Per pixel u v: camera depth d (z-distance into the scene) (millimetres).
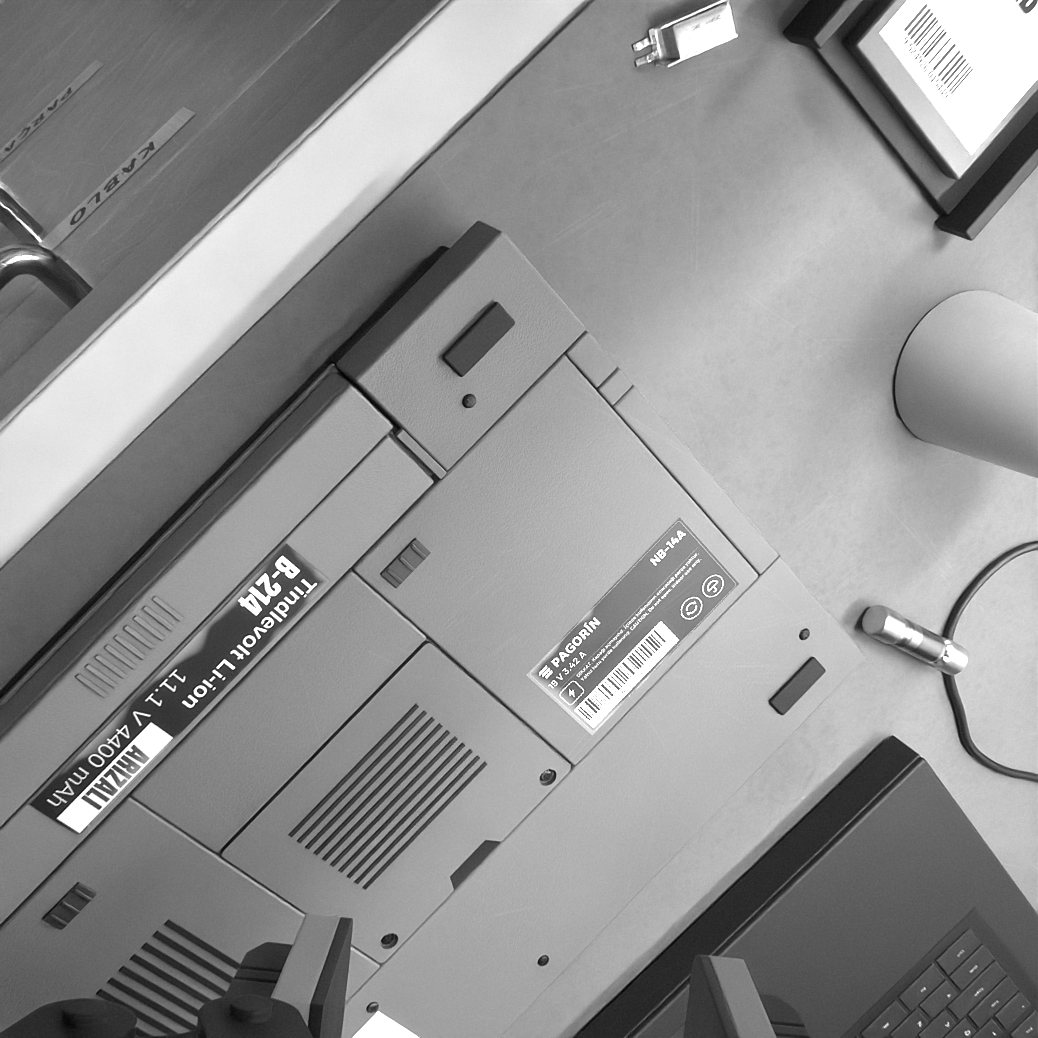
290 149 454
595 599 522
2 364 581
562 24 474
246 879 505
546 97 479
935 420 567
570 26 473
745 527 537
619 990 641
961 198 555
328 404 458
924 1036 699
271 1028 179
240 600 466
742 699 567
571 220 498
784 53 508
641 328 525
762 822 639
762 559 546
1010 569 645
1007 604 652
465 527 489
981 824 699
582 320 514
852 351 566
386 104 460
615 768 554
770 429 564
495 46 468
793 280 544
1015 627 659
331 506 467
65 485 463
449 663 506
